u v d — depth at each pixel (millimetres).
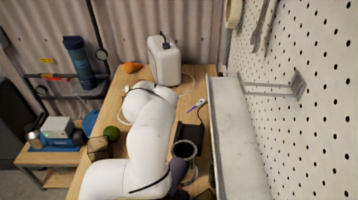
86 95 1595
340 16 220
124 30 1274
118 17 1226
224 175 434
